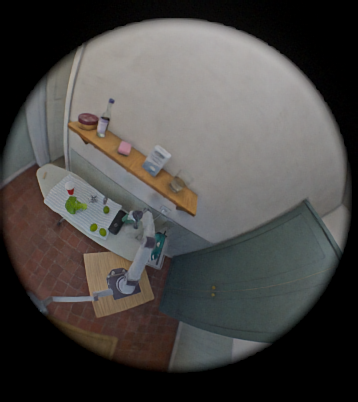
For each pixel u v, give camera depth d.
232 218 0.888
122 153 0.541
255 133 0.440
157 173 0.641
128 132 0.587
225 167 0.616
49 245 0.804
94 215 0.745
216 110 0.425
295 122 0.313
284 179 0.539
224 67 0.273
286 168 0.490
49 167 0.611
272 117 0.354
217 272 0.953
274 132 0.397
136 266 0.462
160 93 0.416
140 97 0.439
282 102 0.284
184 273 1.314
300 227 0.521
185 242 1.336
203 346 0.637
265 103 0.324
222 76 0.306
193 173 0.695
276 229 0.708
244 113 0.395
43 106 0.573
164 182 0.648
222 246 1.125
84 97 0.432
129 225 0.902
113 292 0.485
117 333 0.670
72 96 0.415
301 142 0.358
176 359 0.609
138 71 0.339
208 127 0.493
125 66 0.317
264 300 0.437
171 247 1.542
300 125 0.308
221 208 0.839
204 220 0.978
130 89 0.409
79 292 0.760
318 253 0.316
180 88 0.386
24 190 0.771
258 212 0.779
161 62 0.302
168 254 1.803
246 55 0.202
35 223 0.772
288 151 0.425
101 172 0.850
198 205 0.870
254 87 0.294
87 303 0.736
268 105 0.324
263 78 0.249
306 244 0.421
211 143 0.546
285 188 0.574
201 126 0.498
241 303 0.549
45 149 0.993
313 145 0.329
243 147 0.510
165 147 0.618
